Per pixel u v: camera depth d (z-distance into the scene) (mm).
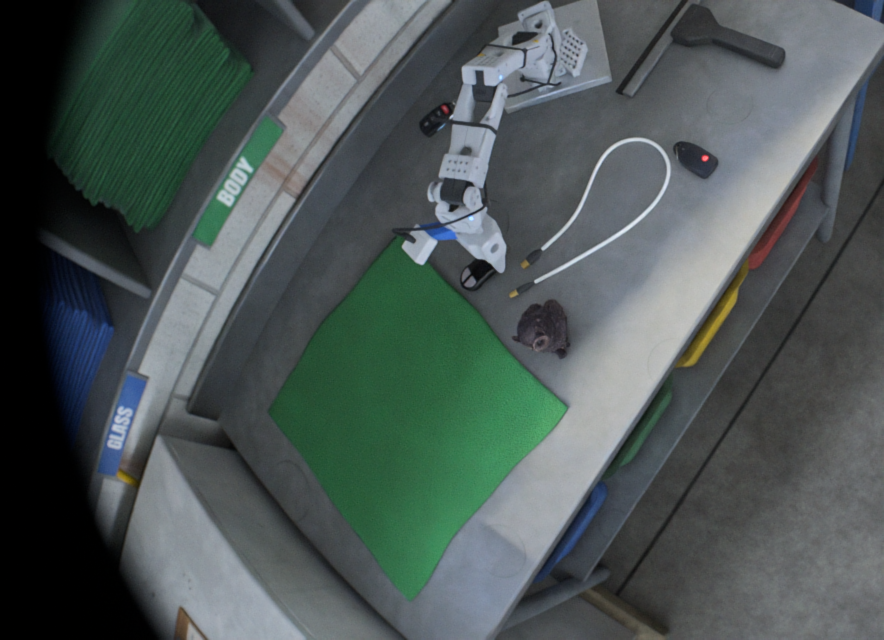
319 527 742
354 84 856
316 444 783
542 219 904
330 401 807
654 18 1019
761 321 1769
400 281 871
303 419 795
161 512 563
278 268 837
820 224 1723
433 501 763
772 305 1783
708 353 1475
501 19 1031
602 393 821
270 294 838
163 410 672
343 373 822
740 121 951
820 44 996
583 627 1227
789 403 1694
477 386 819
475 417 805
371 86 893
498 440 794
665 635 1424
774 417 1682
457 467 781
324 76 790
